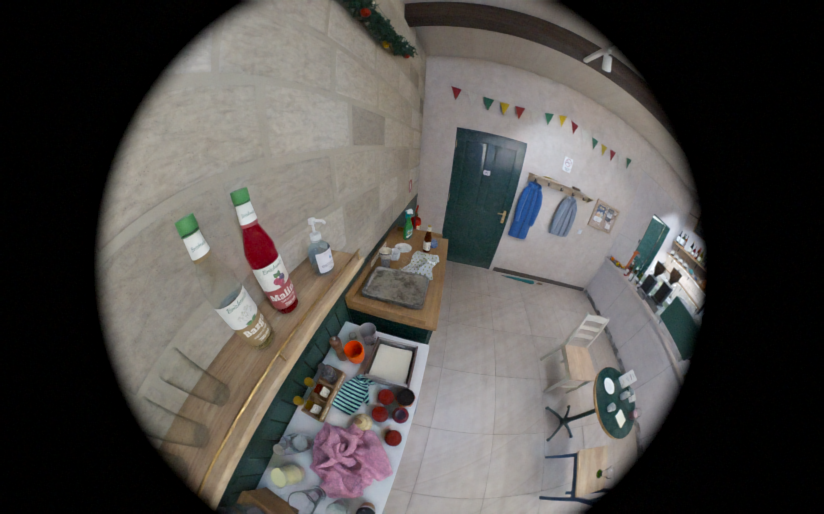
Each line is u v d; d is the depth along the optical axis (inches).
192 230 5.31
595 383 23.96
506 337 70.79
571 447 24.46
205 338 8.77
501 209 86.87
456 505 20.07
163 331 4.89
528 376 54.10
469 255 110.39
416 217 82.05
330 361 29.74
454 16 16.56
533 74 37.83
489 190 82.98
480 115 61.29
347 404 23.48
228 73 4.40
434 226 105.76
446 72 51.79
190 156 5.36
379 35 15.54
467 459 32.88
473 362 62.36
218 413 5.96
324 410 20.62
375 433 19.89
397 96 36.16
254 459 10.22
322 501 9.47
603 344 56.51
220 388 7.57
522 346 66.05
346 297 35.11
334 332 33.85
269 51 5.90
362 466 14.49
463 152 75.51
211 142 6.52
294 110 12.68
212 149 6.87
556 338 66.75
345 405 23.35
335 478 12.44
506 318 79.71
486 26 17.47
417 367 30.01
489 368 59.60
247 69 5.52
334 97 17.23
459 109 62.52
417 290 39.62
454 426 42.86
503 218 89.00
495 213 89.35
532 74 38.06
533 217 78.63
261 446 12.36
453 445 37.46
